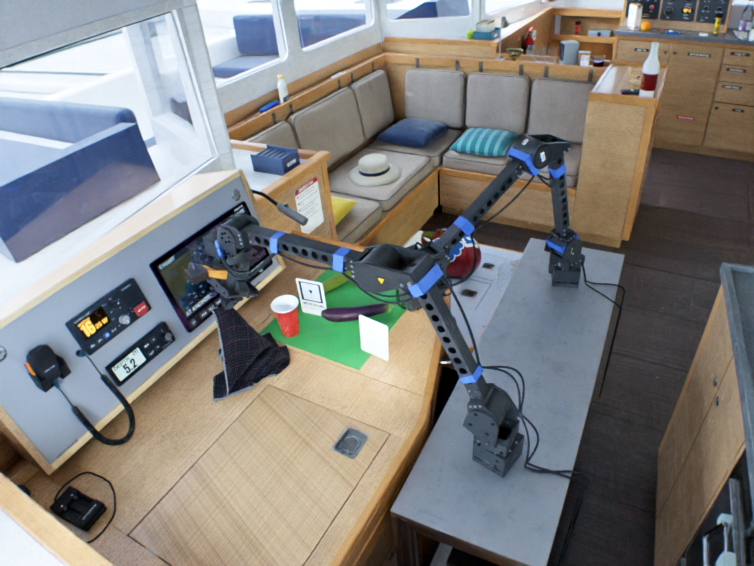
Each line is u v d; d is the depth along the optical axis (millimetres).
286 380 1431
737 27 4019
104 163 1924
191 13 1638
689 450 1478
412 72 3709
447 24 3869
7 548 847
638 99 2656
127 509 1131
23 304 1120
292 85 3209
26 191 1694
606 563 1689
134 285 1327
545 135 1419
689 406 1587
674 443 1687
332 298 1710
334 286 1734
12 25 1109
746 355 1158
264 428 1300
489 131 3431
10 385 1097
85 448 1278
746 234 3221
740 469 1029
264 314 1674
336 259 1089
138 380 1355
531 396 1348
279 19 3006
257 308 1702
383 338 1420
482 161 3343
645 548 1714
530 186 3234
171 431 1310
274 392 1398
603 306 1613
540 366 1431
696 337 2520
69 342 1208
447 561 1506
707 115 4026
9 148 2451
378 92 3689
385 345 1432
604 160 2928
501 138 3350
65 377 1199
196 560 1028
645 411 2190
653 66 2563
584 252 1859
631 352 2480
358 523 1057
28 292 1187
